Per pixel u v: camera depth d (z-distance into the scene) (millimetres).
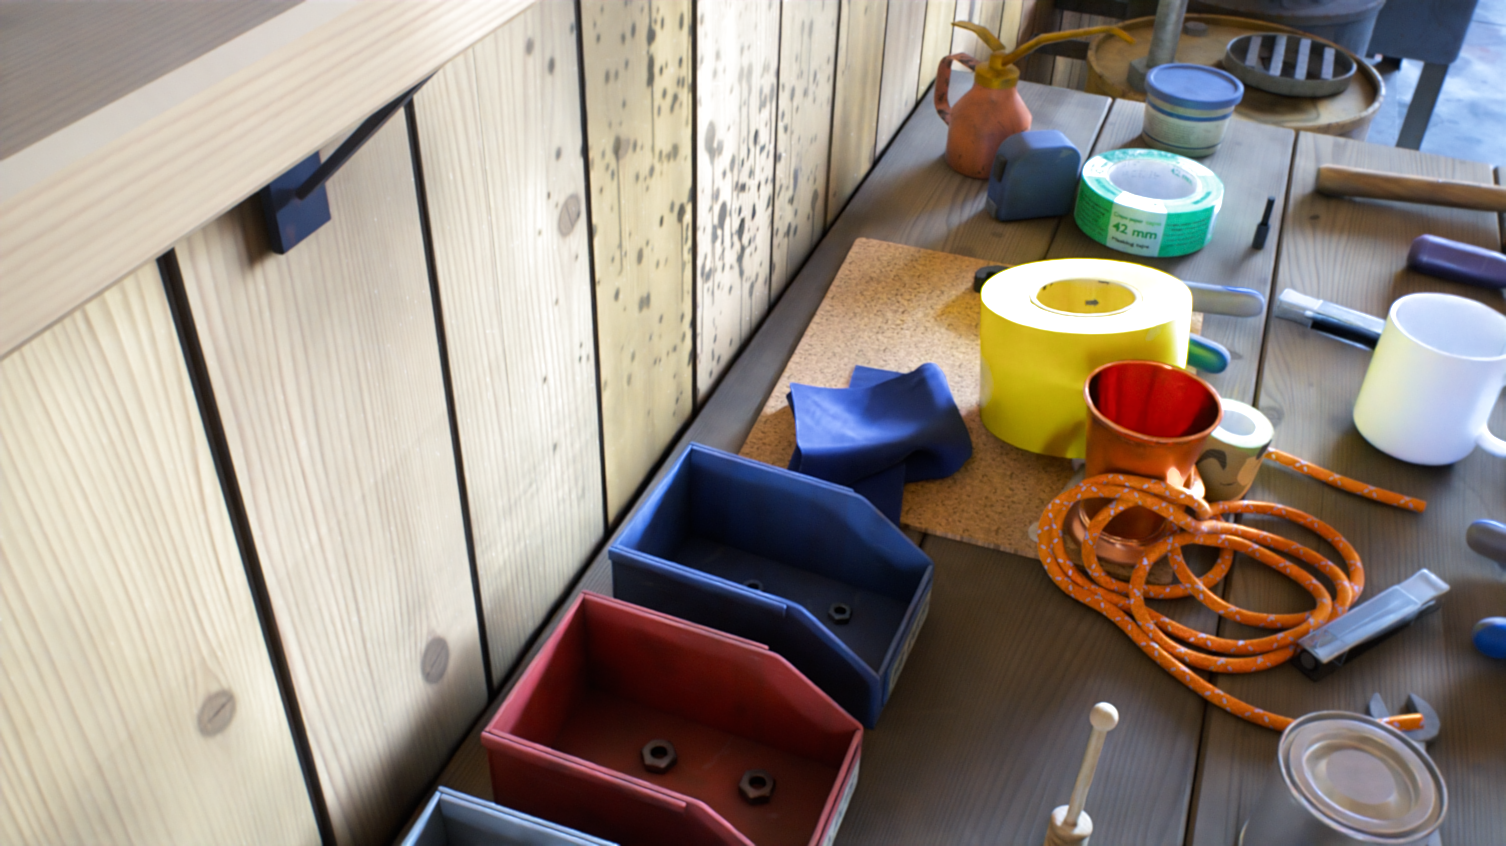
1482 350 925
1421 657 784
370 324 548
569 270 715
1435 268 1126
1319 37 1849
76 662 436
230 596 505
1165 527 845
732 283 979
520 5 266
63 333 397
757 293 1043
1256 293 1046
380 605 612
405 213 552
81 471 418
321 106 215
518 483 720
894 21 1233
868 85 1201
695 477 815
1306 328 1065
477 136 593
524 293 673
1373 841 593
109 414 423
